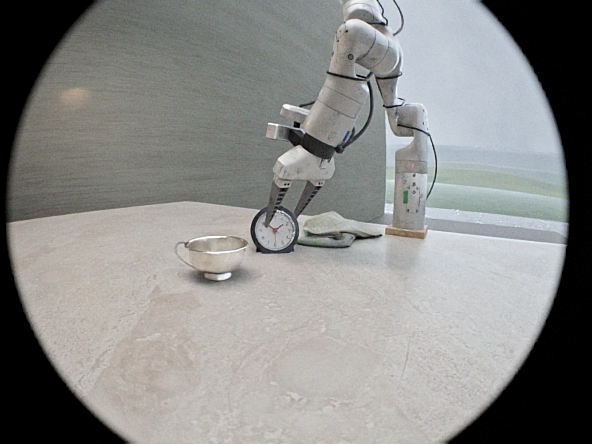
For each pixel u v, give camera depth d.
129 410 0.098
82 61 0.910
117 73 1.148
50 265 0.288
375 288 0.322
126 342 0.174
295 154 0.398
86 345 0.147
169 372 0.151
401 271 0.378
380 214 6.023
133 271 0.341
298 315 0.260
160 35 1.319
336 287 0.331
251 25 2.015
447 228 4.426
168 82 1.480
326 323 0.242
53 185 0.927
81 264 0.327
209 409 0.121
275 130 0.426
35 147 0.785
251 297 0.299
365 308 0.270
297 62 2.692
